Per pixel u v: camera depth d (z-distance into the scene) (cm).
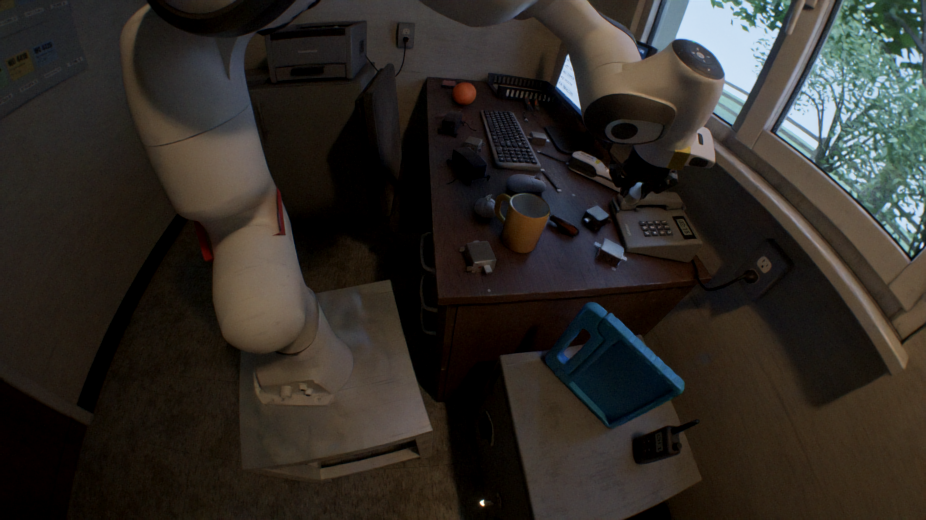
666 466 48.2
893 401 20.4
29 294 35.5
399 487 79.4
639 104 28.4
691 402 69.5
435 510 76.0
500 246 61.1
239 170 21.3
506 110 120.4
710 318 66.7
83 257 62.9
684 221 67.6
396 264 146.1
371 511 71.9
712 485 55.5
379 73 92.4
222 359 93.5
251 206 28.4
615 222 73.2
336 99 106.1
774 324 48.4
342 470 69.8
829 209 36.6
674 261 67.5
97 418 54.9
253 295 24.1
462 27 129.2
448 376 81.1
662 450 42.4
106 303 74.7
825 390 34.2
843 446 27.2
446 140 91.1
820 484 28.8
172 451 62.8
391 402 53.5
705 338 67.8
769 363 48.3
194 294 108.9
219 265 25.4
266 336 25.0
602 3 100.7
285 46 88.7
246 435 41.6
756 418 48.7
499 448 63.6
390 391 55.1
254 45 109.9
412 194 111.2
